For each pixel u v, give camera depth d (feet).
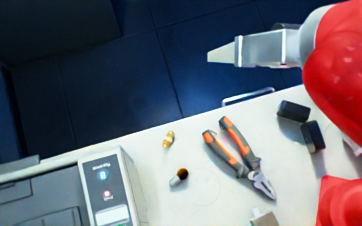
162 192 2.881
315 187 2.873
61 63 6.134
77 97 6.008
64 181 2.283
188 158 2.933
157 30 6.233
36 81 6.075
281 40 1.447
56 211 2.246
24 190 2.261
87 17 5.441
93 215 2.127
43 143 5.859
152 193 2.881
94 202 2.142
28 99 6.013
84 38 5.932
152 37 6.208
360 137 1.190
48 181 2.284
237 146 2.948
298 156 2.924
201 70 6.073
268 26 6.215
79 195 2.264
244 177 2.845
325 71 1.147
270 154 2.931
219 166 2.917
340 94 1.137
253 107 3.012
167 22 6.260
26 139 5.877
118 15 6.300
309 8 6.269
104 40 6.152
